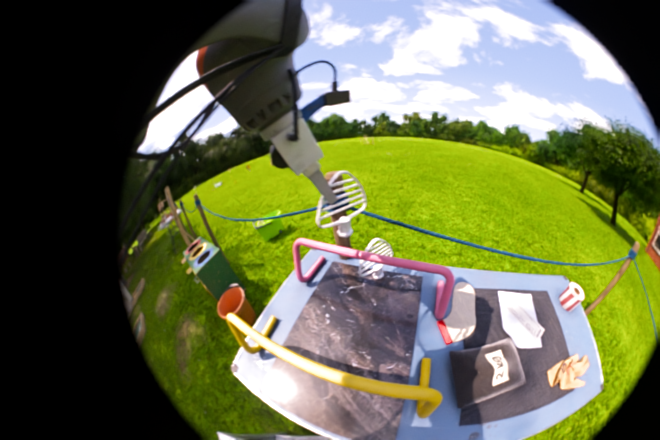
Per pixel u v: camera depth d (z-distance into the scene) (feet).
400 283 1.679
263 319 1.144
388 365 0.985
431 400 0.462
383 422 0.596
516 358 0.798
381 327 1.263
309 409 0.587
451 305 1.461
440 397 0.483
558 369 0.633
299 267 1.449
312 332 1.149
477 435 0.424
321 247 1.301
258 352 0.852
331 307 1.389
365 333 1.207
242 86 0.202
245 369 0.661
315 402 0.650
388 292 1.580
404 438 0.489
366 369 0.946
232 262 4.178
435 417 0.625
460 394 0.699
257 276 3.890
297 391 0.684
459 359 0.907
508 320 1.239
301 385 0.737
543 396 0.494
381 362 1.004
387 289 1.610
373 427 0.555
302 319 1.236
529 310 1.284
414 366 0.989
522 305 1.353
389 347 1.114
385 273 1.790
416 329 1.265
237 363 0.666
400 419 0.626
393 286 1.644
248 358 0.762
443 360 1.018
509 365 0.737
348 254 1.254
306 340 1.075
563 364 0.618
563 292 1.282
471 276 1.769
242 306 2.330
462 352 0.959
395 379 0.891
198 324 1.776
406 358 1.037
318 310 1.344
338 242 1.807
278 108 0.377
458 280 1.725
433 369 0.960
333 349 1.053
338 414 0.608
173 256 3.333
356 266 1.862
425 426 0.568
